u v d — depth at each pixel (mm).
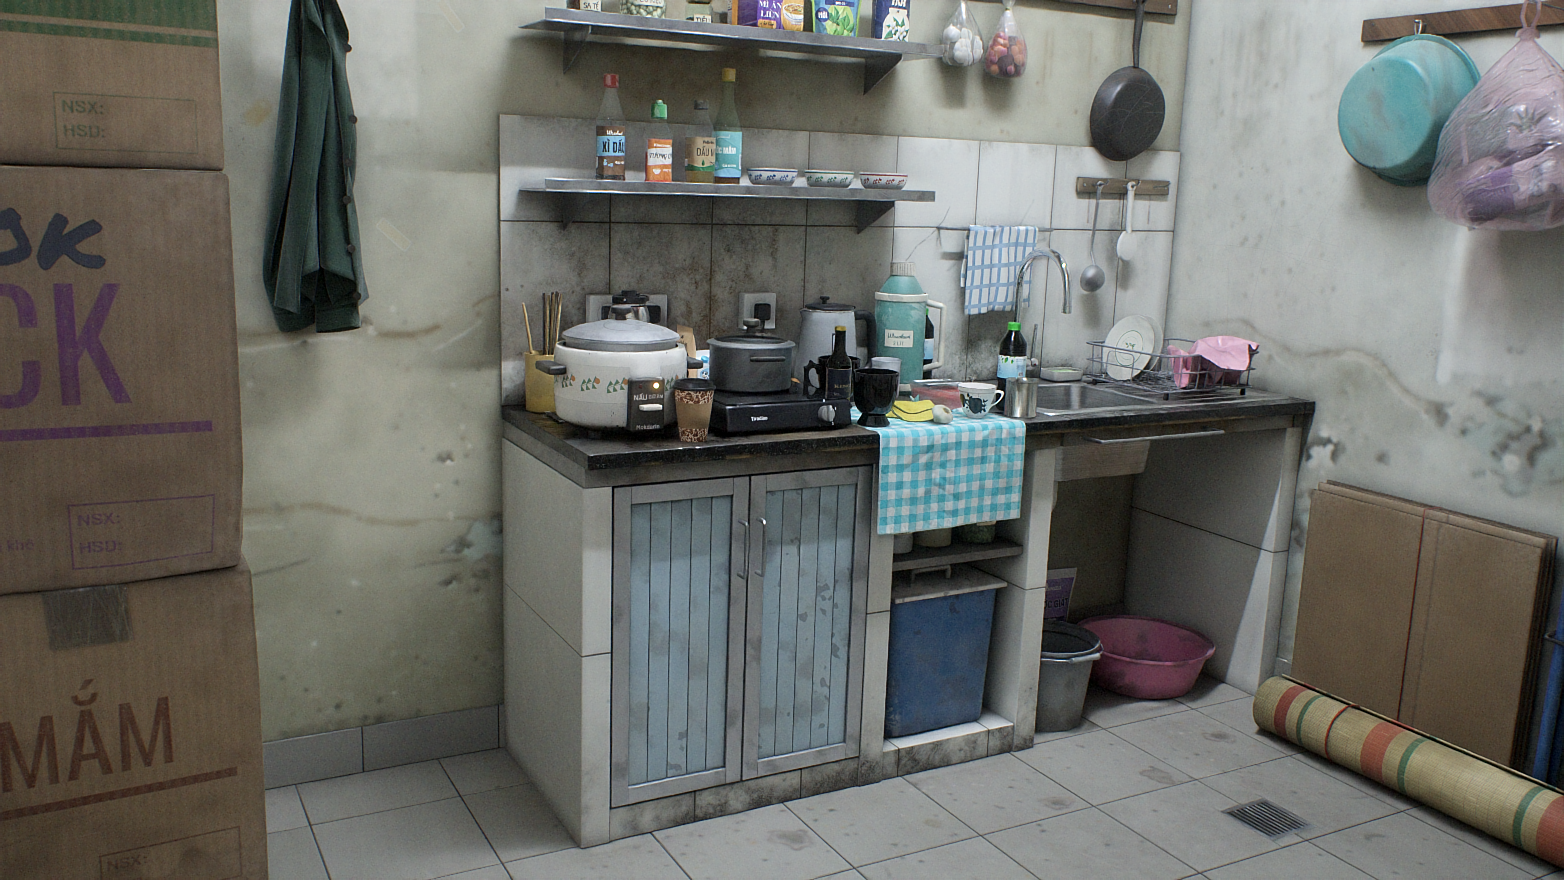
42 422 814
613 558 2462
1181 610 3654
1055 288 3504
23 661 841
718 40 2798
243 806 933
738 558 2593
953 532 3067
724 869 2491
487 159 2724
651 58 2853
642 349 2492
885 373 2766
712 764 2664
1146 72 3457
